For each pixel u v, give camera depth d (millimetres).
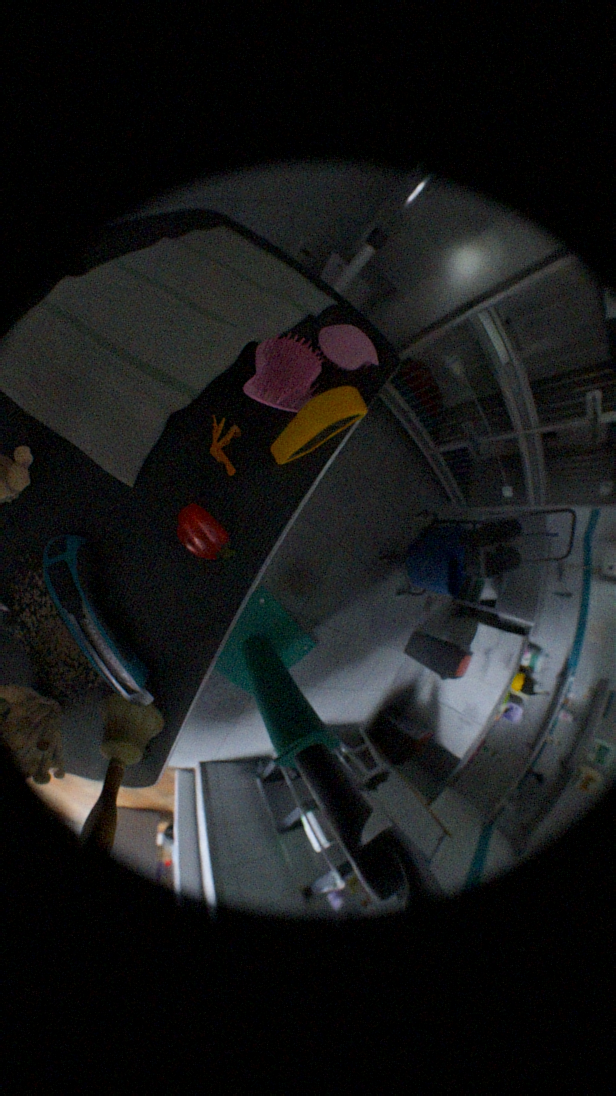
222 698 712
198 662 161
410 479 1255
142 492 131
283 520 203
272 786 642
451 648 1062
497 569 806
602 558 832
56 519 82
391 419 1148
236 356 148
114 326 71
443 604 1664
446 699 1242
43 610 71
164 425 126
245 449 177
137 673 111
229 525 176
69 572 82
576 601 954
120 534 122
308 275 174
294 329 182
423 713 1300
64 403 67
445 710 1177
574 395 357
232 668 732
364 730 1302
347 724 1168
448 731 1022
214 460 163
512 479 1086
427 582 970
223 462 168
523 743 675
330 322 208
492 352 404
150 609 138
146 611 136
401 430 1201
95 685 94
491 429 771
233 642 738
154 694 121
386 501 1140
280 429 193
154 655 136
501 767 659
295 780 750
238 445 173
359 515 1042
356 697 1171
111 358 82
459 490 1265
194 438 150
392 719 1229
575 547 1137
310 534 908
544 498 764
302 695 483
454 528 953
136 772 93
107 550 115
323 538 943
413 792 729
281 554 846
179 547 153
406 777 949
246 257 115
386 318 805
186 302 104
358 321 237
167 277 78
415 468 1282
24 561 61
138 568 132
